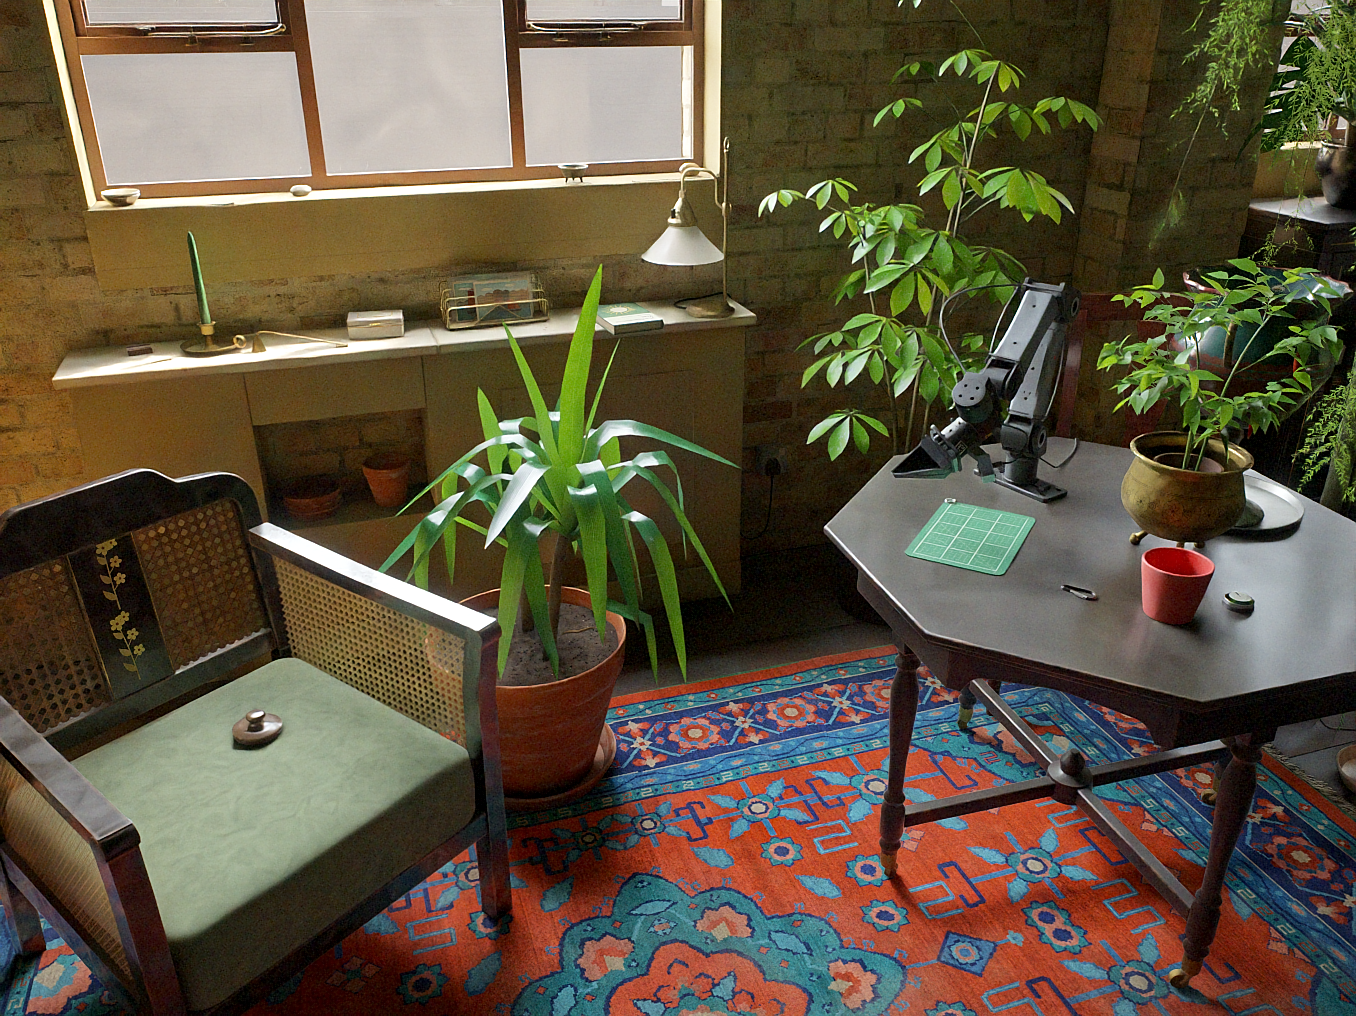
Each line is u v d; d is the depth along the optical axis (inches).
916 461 81.63
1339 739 107.51
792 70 119.34
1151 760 93.13
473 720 78.61
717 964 82.21
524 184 116.89
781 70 118.86
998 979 80.97
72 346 107.38
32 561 75.00
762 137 121.06
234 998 66.98
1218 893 76.04
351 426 119.24
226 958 65.40
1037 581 76.25
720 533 129.79
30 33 96.59
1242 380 77.03
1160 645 68.78
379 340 109.99
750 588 134.72
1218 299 76.79
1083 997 79.52
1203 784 100.85
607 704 98.04
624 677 117.23
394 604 79.46
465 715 79.02
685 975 81.29
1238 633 70.07
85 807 58.71
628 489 123.29
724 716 110.39
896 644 80.62
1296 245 134.56
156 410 104.27
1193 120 127.40
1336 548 80.78
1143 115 125.53
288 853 68.94
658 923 85.85
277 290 111.48
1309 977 81.16
